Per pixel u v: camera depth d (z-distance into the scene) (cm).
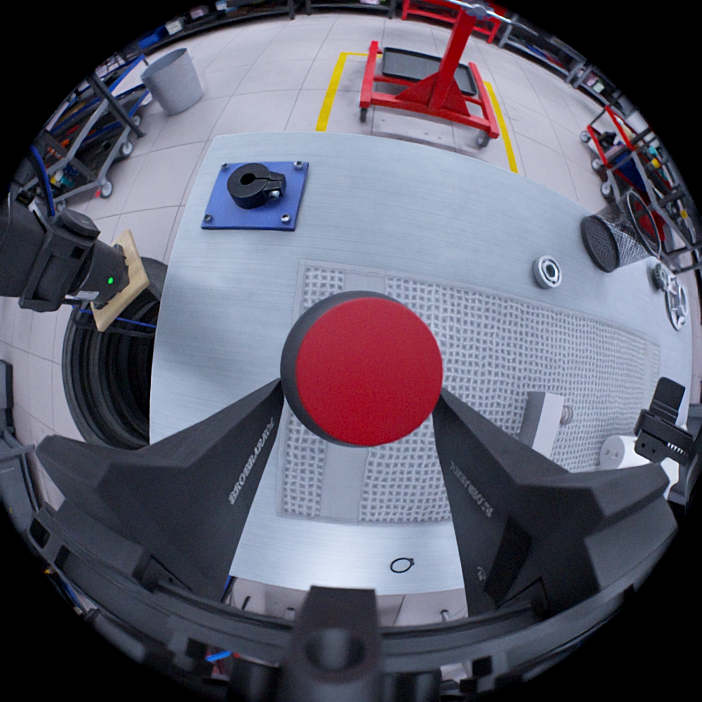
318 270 24.8
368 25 128.6
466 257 25.5
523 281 25.6
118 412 75.0
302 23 127.3
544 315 25.2
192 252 24.8
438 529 24.3
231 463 6.9
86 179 98.7
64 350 54.8
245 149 25.5
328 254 25.2
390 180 25.7
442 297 24.9
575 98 133.5
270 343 24.7
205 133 118.4
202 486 5.6
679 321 25.9
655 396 11.2
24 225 7.2
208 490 5.8
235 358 24.5
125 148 109.3
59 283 13.3
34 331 109.6
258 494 24.0
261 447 8.7
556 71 136.7
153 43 107.3
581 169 125.3
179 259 24.8
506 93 126.9
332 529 24.0
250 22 127.5
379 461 24.2
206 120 118.9
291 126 119.5
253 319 24.7
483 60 129.5
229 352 24.5
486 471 6.1
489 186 26.1
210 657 40.8
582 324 25.4
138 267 23.6
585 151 127.2
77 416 54.5
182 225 24.9
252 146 25.6
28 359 108.6
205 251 24.9
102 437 62.7
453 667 105.9
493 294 25.1
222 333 24.6
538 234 26.0
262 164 22.5
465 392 24.6
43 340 109.8
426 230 25.5
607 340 25.4
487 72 128.0
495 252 25.7
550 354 25.1
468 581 5.8
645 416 10.9
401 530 24.2
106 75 67.8
